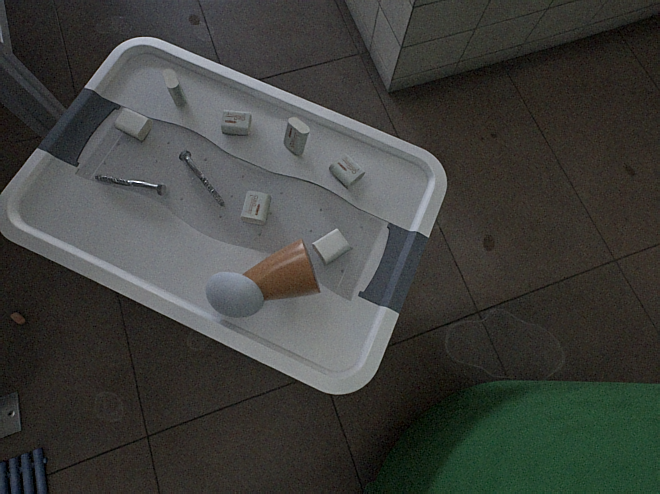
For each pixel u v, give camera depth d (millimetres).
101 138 453
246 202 421
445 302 666
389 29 689
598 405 313
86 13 806
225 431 593
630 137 780
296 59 798
